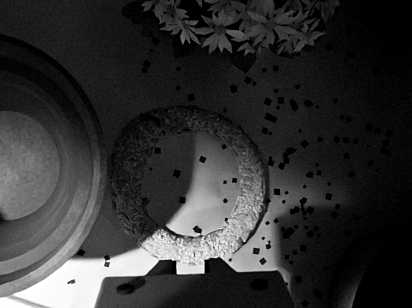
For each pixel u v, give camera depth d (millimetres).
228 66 356
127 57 464
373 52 494
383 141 493
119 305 199
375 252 408
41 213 424
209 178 472
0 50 335
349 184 489
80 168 361
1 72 359
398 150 496
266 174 479
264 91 480
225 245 457
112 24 463
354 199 489
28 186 443
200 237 464
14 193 442
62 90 359
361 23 493
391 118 496
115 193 448
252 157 464
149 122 450
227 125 462
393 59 497
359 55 493
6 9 451
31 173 444
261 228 477
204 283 215
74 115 360
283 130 481
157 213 465
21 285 323
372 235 466
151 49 466
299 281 480
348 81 491
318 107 485
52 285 452
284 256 480
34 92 376
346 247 488
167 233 455
